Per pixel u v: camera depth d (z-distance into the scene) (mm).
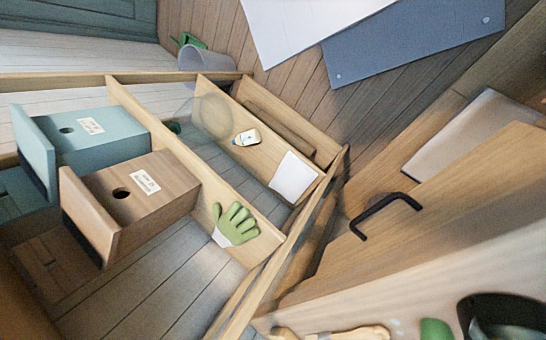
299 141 945
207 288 491
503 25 548
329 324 266
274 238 410
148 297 424
